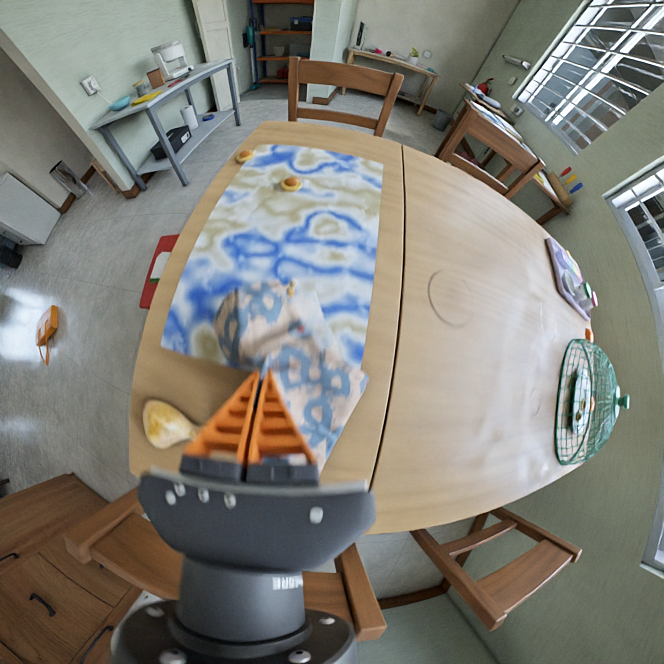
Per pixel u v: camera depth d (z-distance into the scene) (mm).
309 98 1449
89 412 729
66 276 835
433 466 243
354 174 322
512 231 368
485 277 316
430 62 1062
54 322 730
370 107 1636
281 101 1488
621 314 352
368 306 273
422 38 757
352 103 1615
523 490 248
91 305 856
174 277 249
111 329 864
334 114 541
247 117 1354
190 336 237
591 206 435
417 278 292
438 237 316
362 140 355
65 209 885
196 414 221
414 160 361
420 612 518
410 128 1604
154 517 55
